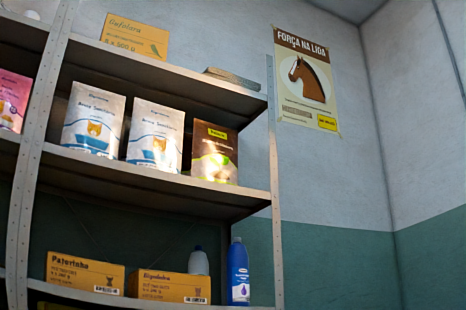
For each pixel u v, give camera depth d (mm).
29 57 1407
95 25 1915
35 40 1352
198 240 1735
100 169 1296
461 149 2196
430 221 2239
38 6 1763
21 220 969
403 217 2417
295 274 1927
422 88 2562
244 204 1630
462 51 2356
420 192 2362
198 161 1559
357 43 3154
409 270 2256
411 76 2669
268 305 1767
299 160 2283
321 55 2823
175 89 1666
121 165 1239
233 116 1844
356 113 2759
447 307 1955
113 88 1635
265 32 2605
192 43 2225
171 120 1546
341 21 3166
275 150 1623
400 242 2378
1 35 1306
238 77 1714
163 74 1577
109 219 1550
